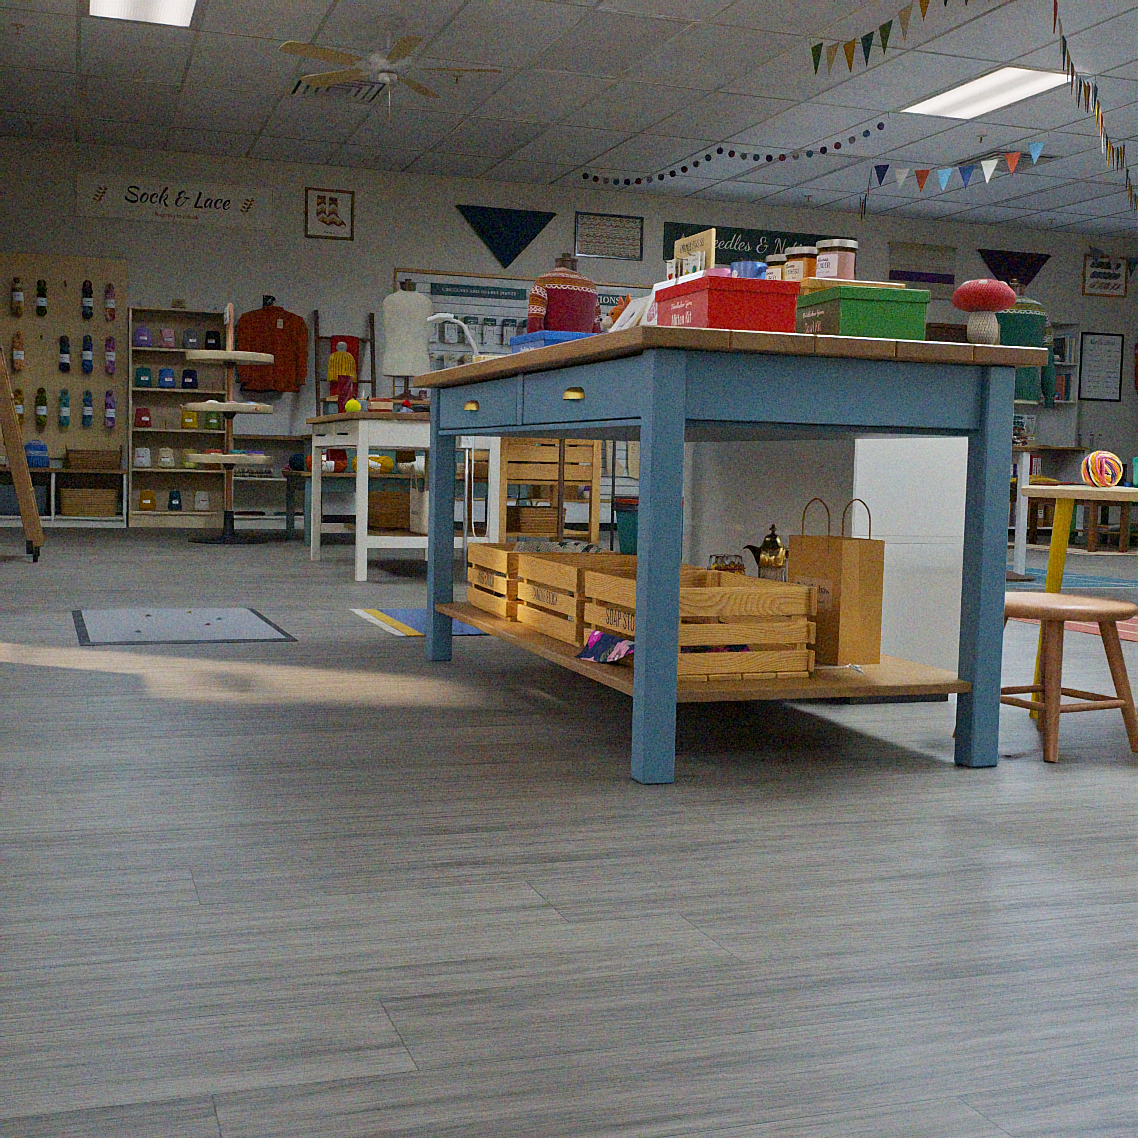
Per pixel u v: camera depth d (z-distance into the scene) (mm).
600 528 11979
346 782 2441
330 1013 1423
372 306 11458
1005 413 2652
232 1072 1281
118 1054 1314
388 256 11470
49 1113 1193
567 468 7429
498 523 6680
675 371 2433
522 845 2066
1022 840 2164
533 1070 1301
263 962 1562
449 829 2146
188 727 2900
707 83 8613
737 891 1867
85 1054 1312
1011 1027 1430
